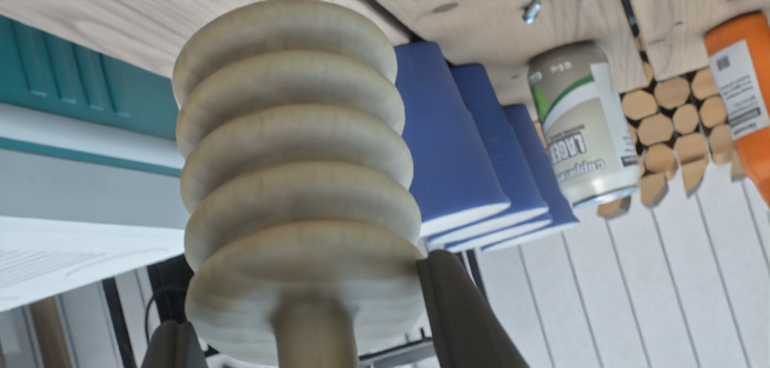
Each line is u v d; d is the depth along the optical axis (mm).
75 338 5327
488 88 1100
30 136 997
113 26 747
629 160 1121
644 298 4877
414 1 870
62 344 5124
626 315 4887
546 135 1141
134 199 1141
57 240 1045
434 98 965
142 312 5275
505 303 4981
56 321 5133
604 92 1125
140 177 1165
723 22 1232
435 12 912
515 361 98
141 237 1151
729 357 4803
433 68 974
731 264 4820
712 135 4408
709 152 4859
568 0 984
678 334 4845
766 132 1206
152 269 4972
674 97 4435
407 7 879
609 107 1124
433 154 951
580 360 4912
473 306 105
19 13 684
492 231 1183
